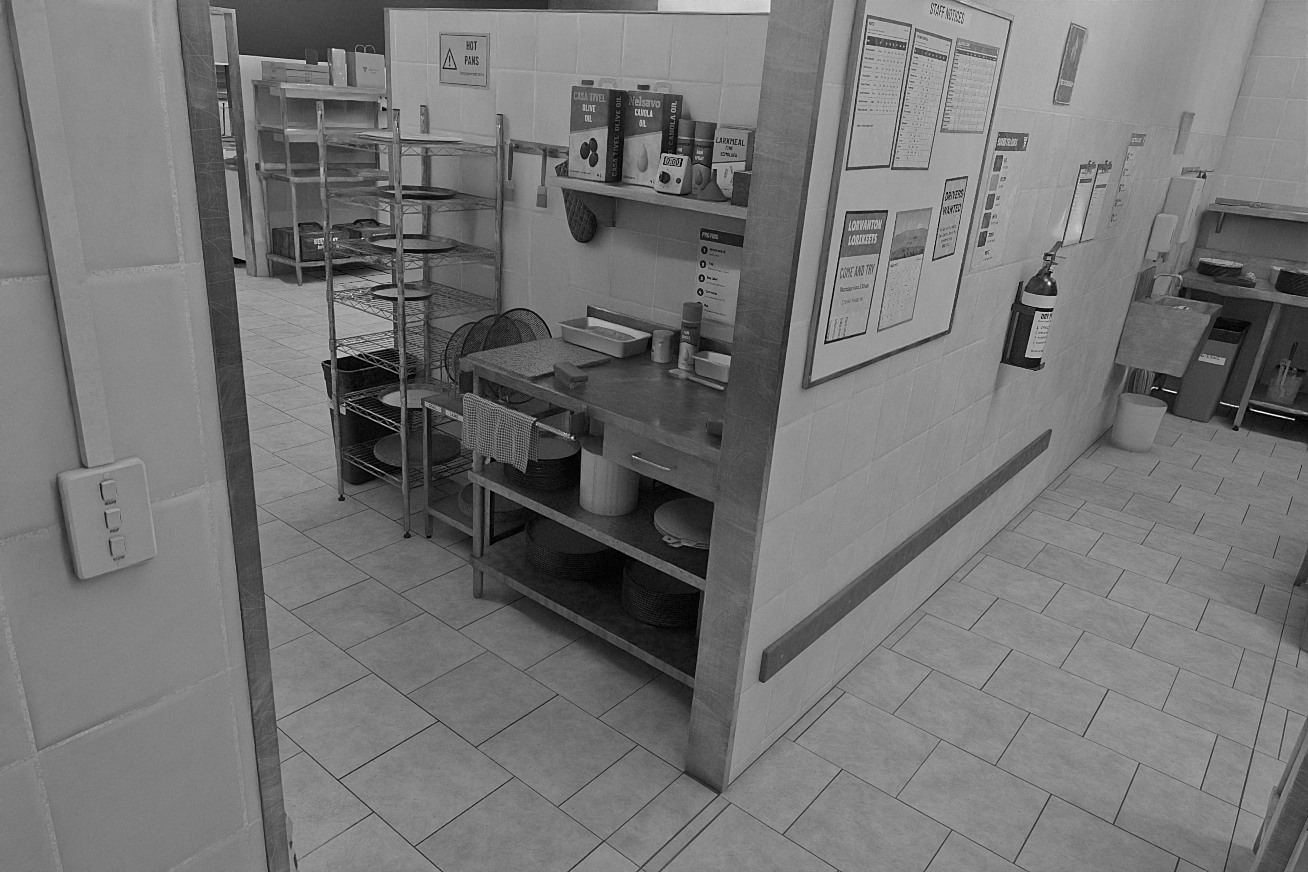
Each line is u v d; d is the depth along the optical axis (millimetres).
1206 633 3366
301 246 7445
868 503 2650
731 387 2055
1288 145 5786
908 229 2287
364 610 3074
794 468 2182
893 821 2345
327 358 5717
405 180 3830
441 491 4007
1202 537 4178
